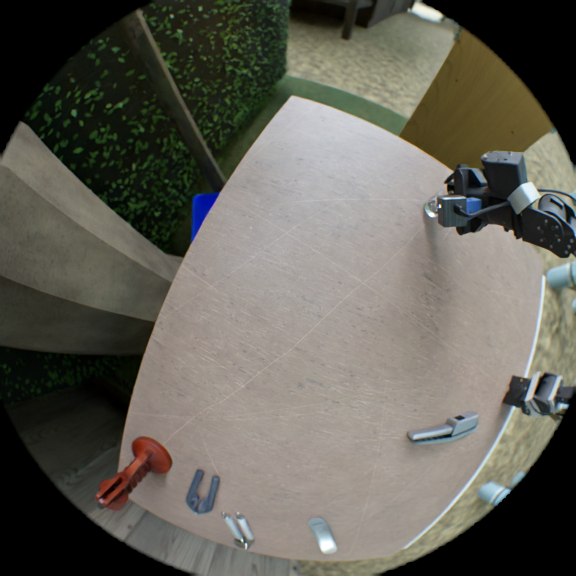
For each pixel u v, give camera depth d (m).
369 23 1.711
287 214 0.413
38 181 0.150
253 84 1.012
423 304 0.394
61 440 0.407
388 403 0.369
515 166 0.149
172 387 0.368
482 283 0.402
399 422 0.362
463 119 0.580
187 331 0.383
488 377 0.372
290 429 0.361
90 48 0.160
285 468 0.348
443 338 0.385
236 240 0.405
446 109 0.604
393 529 0.304
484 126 0.521
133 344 0.497
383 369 0.378
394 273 0.401
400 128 1.343
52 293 0.205
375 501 0.330
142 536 0.246
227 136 1.133
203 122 0.859
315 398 0.370
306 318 0.389
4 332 0.124
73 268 0.249
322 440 0.358
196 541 0.341
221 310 0.389
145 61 0.297
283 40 0.894
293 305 0.392
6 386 0.221
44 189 0.165
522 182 0.157
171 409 0.361
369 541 0.298
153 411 0.359
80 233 0.255
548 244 0.148
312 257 0.403
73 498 0.203
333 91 1.382
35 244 0.164
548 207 0.133
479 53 0.246
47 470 0.213
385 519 0.315
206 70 0.629
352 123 0.448
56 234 0.203
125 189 0.649
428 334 0.387
